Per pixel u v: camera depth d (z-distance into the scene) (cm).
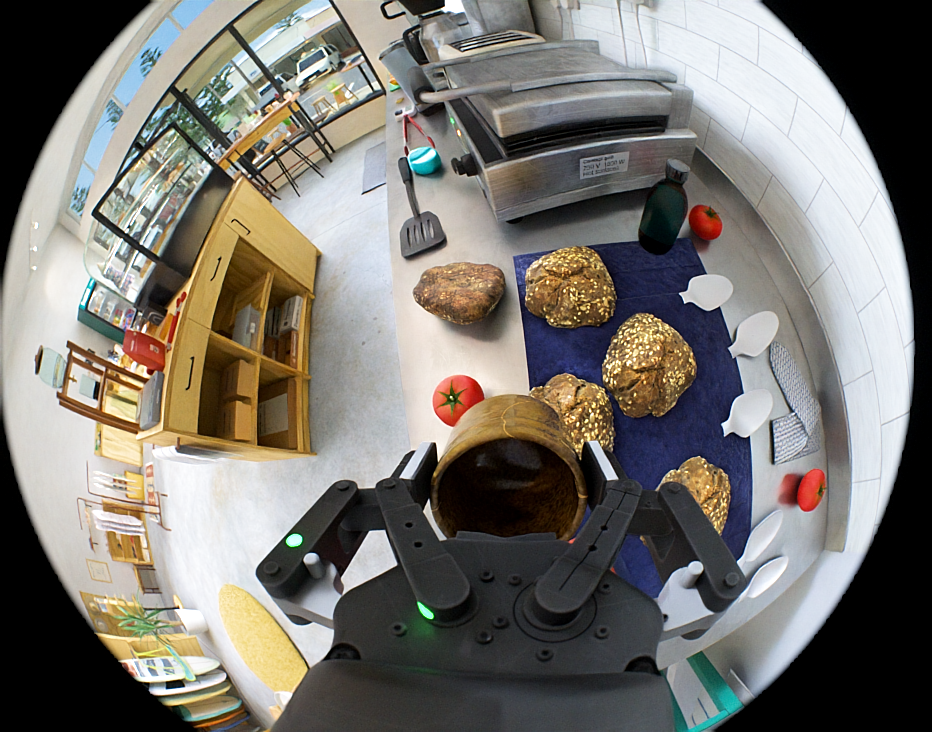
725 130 20.8
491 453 18.5
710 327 26.5
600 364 30.1
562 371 31.3
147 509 203.2
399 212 50.4
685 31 12.4
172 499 180.5
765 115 11.0
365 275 175.1
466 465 18.1
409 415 35.6
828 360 13.6
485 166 30.3
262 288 142.1
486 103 24.9
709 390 24.5
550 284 31.6
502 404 14.7
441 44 56.8
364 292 169.8
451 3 95.4
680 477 21.5
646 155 28.0
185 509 167.5
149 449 234.7
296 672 82.4
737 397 21.9
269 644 95.8
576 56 26.7
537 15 44.3
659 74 18.7
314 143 266.0
